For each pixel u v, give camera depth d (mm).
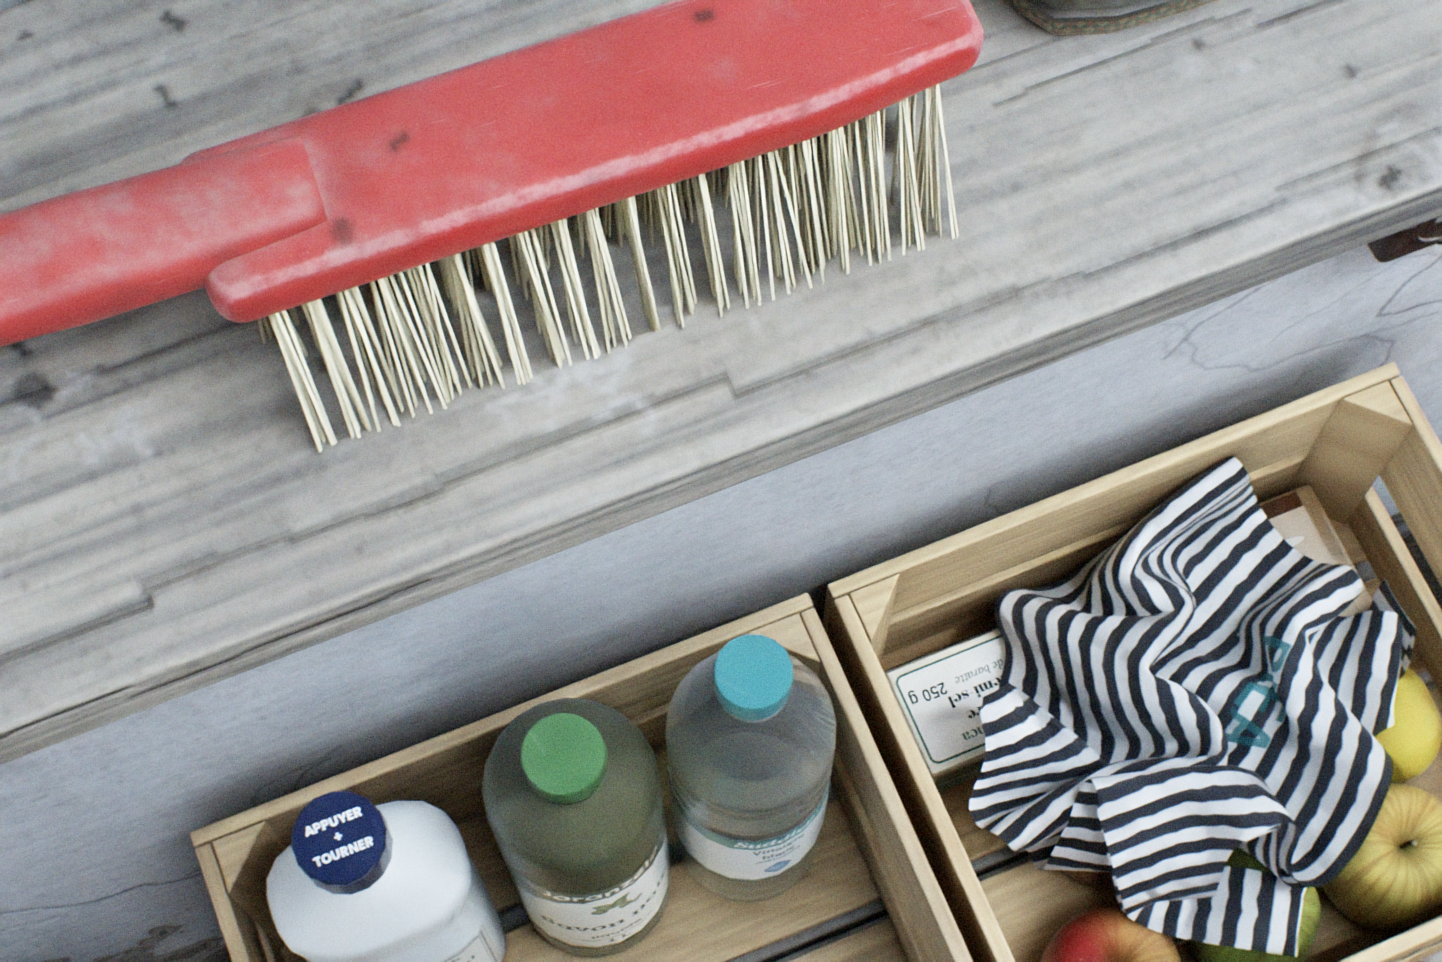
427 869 986
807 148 467
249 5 523
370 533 472
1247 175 504
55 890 1120
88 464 478
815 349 488
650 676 1107
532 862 990
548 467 478
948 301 492
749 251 480
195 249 423
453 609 992
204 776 1057
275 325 449
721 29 448
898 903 1151
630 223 465
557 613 1048
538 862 987
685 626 1139
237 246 426
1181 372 1099
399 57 517
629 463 478
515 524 473
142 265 421
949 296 493
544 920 1115
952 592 1199
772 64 445
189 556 470
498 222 438
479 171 435
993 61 516
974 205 501
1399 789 1160
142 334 490
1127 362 1055
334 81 514
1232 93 512
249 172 427
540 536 477
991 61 516
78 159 507
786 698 944
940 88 513
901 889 1115
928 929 1081
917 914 1096
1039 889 1196
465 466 478
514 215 438
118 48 518
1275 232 499
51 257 417
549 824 975
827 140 468
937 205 490
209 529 472
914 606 1196
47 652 462
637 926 1142
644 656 1100
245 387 485
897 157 484
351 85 514
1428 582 1754
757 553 1084
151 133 509
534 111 440
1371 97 512
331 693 1024
